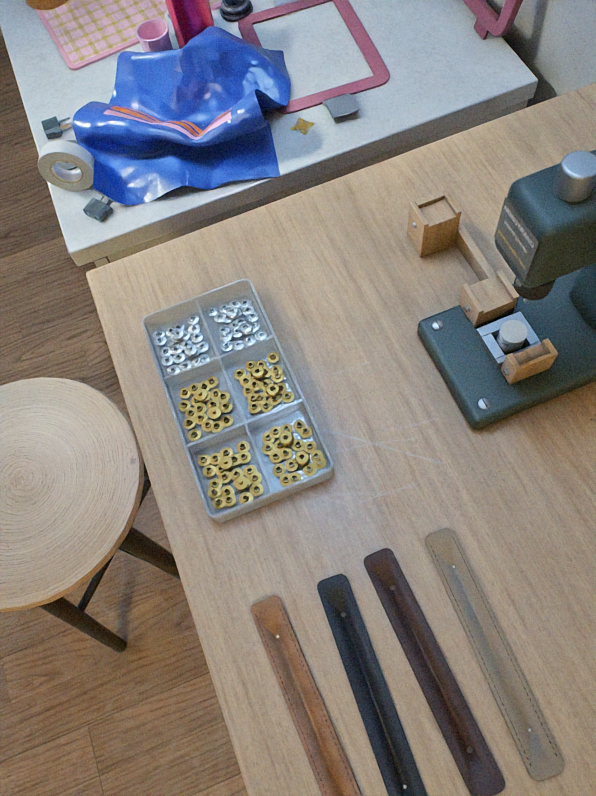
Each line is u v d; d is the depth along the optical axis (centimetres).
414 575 51.2
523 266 42.2
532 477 53.7
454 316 58.3
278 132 92.0
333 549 52.7
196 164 89.9
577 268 43.3
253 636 50.4
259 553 53.1
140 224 87.1
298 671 48.8
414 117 90.8
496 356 55.2
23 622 141.2
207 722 129.6
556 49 90.8
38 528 83.3
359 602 50.8
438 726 46.7
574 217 38.4
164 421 58.9
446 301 61.6
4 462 87.7
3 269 183.3
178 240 67.6
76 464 86.6
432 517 53.0
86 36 104.3
